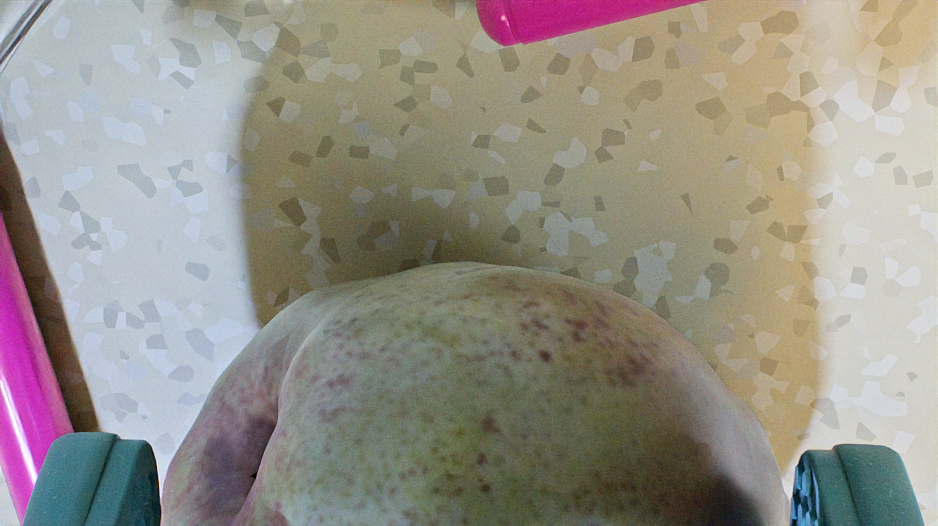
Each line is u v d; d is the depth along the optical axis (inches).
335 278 9.45
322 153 9.16
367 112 9.05
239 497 8.00
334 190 9.24
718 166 9.07
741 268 9.30
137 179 9.27
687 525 7.32
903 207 9.11
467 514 6.97
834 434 9.68
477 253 9.34
